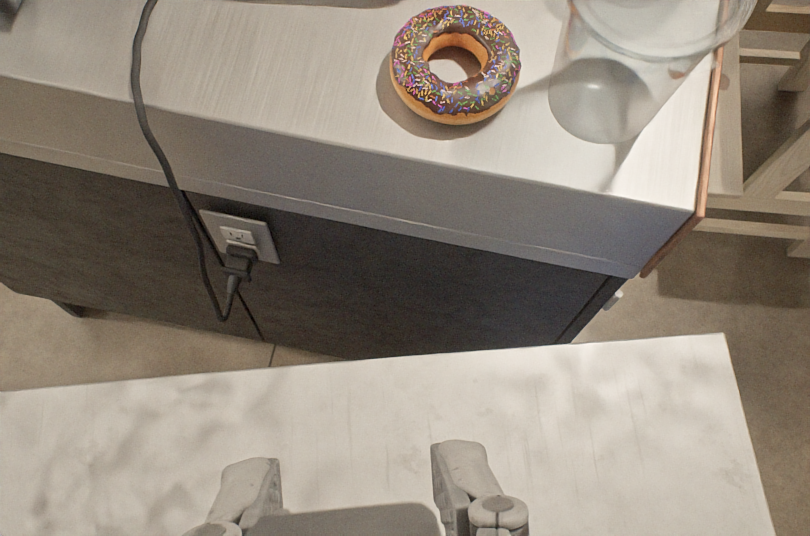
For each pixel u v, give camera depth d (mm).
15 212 970
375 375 630
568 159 637
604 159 638
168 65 657
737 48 1404
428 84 618
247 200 785
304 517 94
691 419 625
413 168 649
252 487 178
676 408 627
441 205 704
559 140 643
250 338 1356
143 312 1332
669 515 601
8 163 825
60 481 599
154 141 648
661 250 698
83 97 655
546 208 668
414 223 754
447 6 649
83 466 603
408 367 633
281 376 628
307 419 617
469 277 860
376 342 1208
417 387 628
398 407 622
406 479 604
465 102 617
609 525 597
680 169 636
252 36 668
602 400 628
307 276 973
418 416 620
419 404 623
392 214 744
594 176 633
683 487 608
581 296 845
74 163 789
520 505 160
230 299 866
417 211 726
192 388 623
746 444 620
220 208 820
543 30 677
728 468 613
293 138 643
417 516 93
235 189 766
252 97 649
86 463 604
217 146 686
